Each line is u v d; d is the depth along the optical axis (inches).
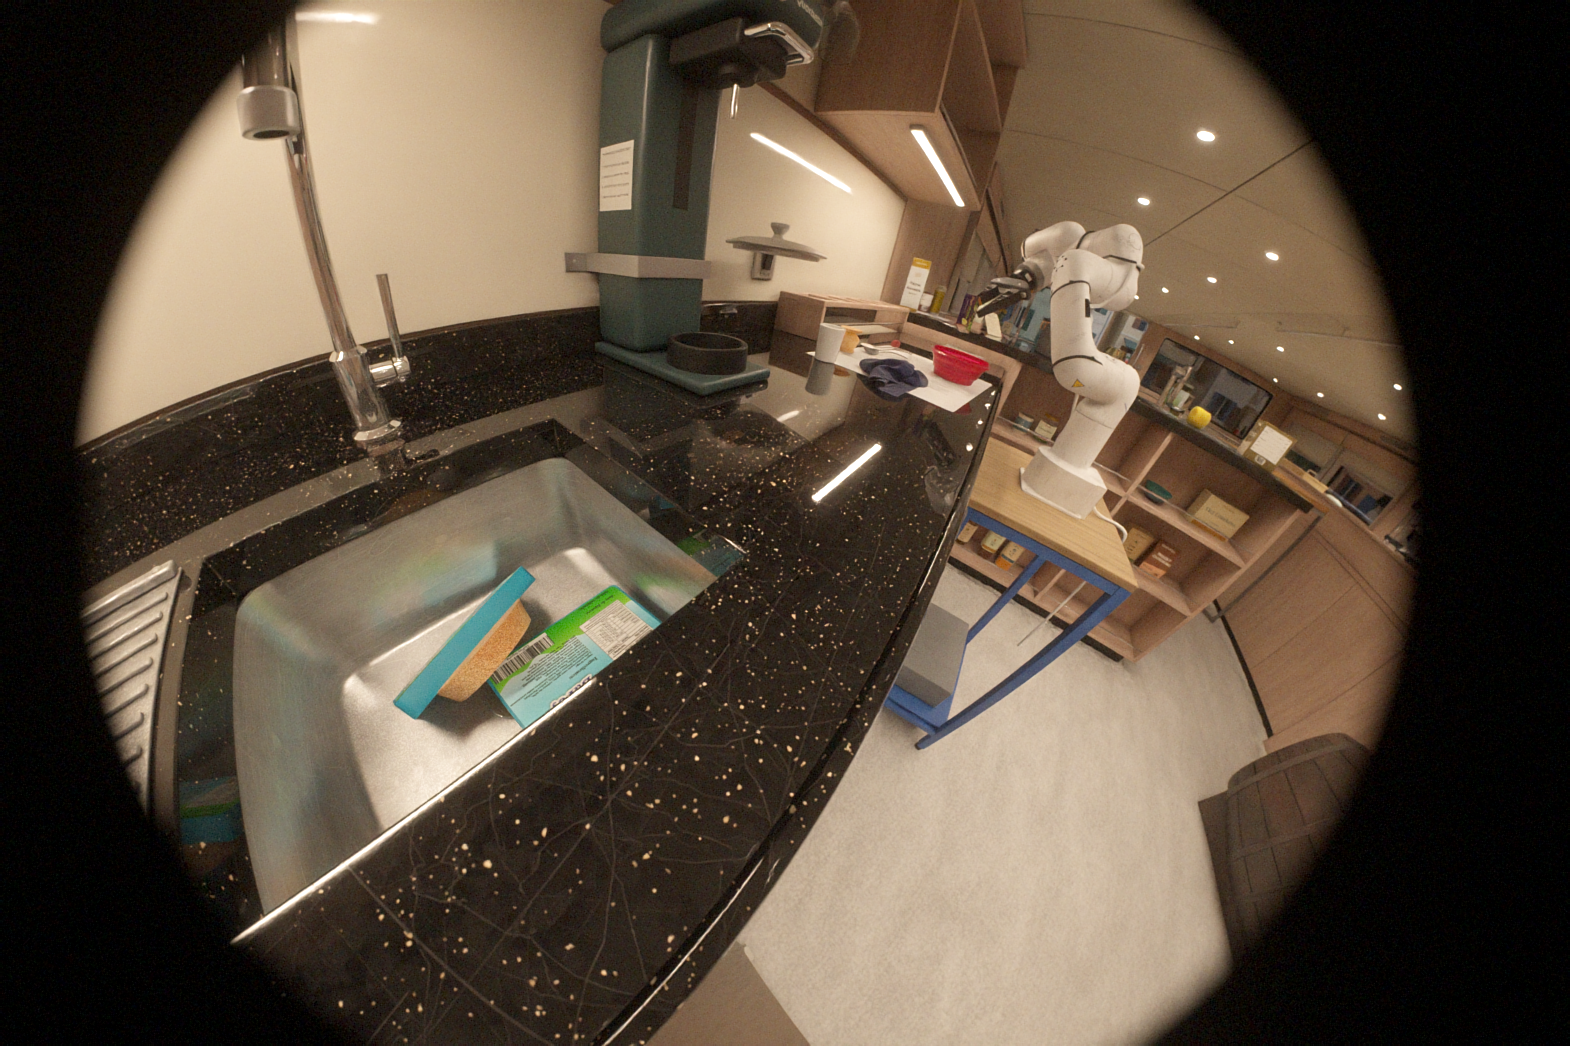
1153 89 17.54
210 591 4.56
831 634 6.69
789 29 7.47
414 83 6.90
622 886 3.21
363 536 8.37
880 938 21.18
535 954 2.41
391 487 8.55
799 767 4.70
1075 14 14.19
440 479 9.75
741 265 25.39
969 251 80.26
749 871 3.72
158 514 4.89
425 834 3.05
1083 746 35.83
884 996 17.28
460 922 2.43
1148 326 143.50
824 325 22.54
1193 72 12.46
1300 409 94.68
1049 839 27.15
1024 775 33.30
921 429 16.39
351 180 7.39
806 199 26.53
